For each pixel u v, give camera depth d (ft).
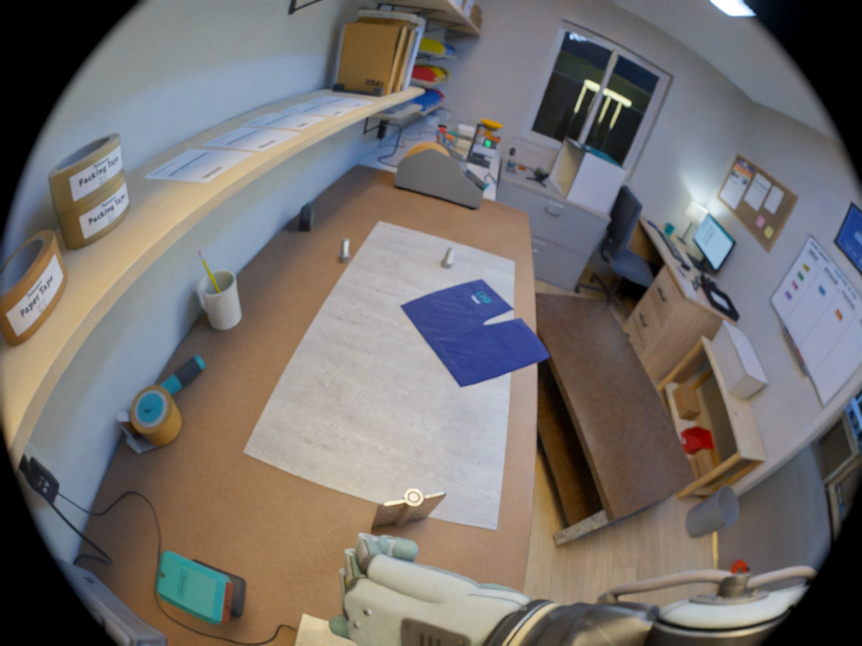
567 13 5.214
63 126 0.461
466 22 4.056
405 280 2.924
